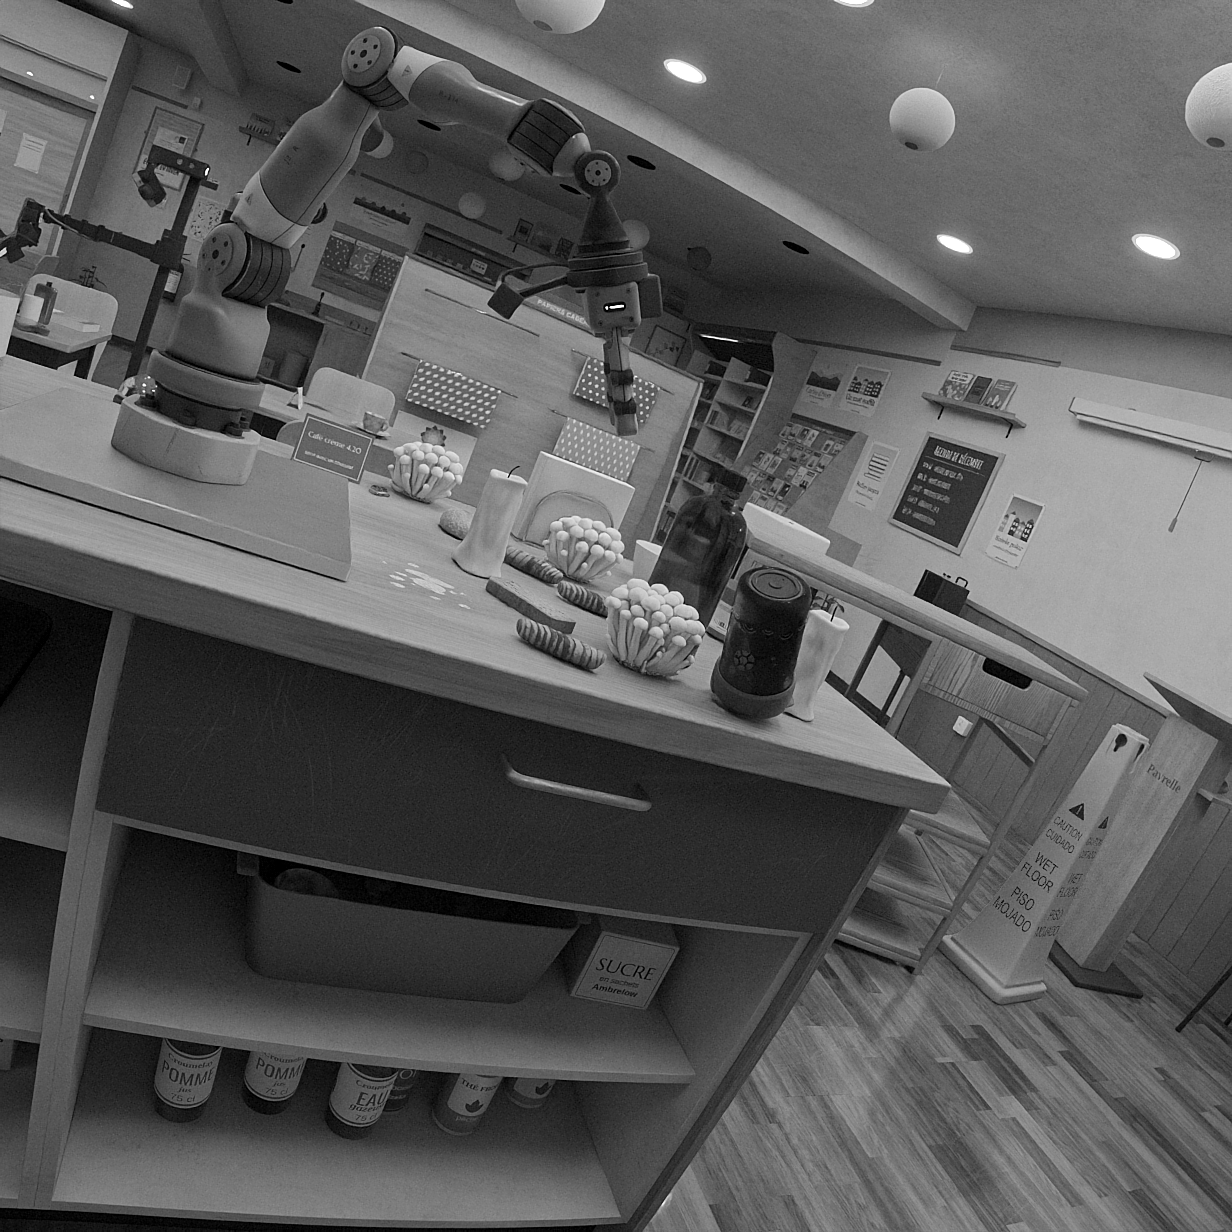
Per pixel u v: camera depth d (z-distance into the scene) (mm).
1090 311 4529
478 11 3953
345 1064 1051
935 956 2576
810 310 7565
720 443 8141
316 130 700
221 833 697
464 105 658
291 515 798
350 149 725
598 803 804
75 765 802
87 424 804
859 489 6287
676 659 848
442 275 4669
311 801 713
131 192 7204
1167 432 3902
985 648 2186
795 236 5272
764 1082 1711
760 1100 1651
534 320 4922
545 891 823
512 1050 1000
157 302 2581
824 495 6417
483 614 819
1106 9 2050
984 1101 1901
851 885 958
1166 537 3896
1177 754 2771
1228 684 3423
